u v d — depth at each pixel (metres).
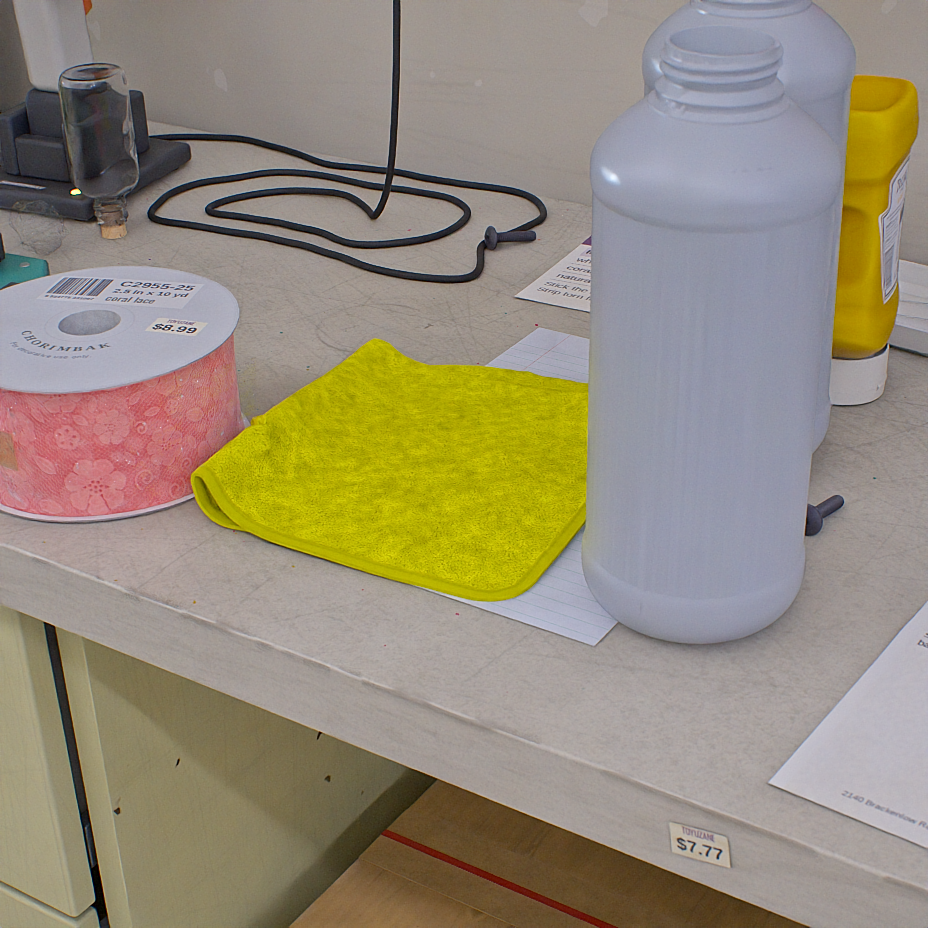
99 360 0.748
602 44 1.034
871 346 0.800
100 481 0.752
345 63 1.147
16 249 1.042
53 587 0.738
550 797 0.622
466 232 1.040
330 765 1.031
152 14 1.224
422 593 0.700
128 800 0.875
